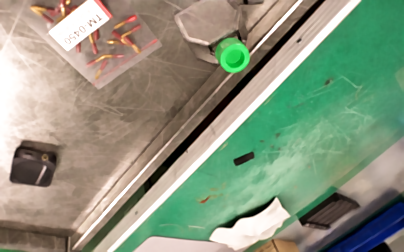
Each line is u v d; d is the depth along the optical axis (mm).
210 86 310
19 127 291
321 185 594
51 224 426
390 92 440
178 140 337
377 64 384
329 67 362
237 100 392
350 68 374
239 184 492
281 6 270
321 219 702
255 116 386
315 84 376
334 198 639
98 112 310
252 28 292
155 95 317
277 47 680
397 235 1277
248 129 400
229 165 446
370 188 707
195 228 562
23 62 246
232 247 650
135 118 331
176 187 446
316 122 435
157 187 470
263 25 280
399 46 372
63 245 448
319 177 565
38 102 279
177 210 495
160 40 274
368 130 499
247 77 1389
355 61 368
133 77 293
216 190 485
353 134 492
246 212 575
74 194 392
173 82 312
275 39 278
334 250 982
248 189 513
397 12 328
